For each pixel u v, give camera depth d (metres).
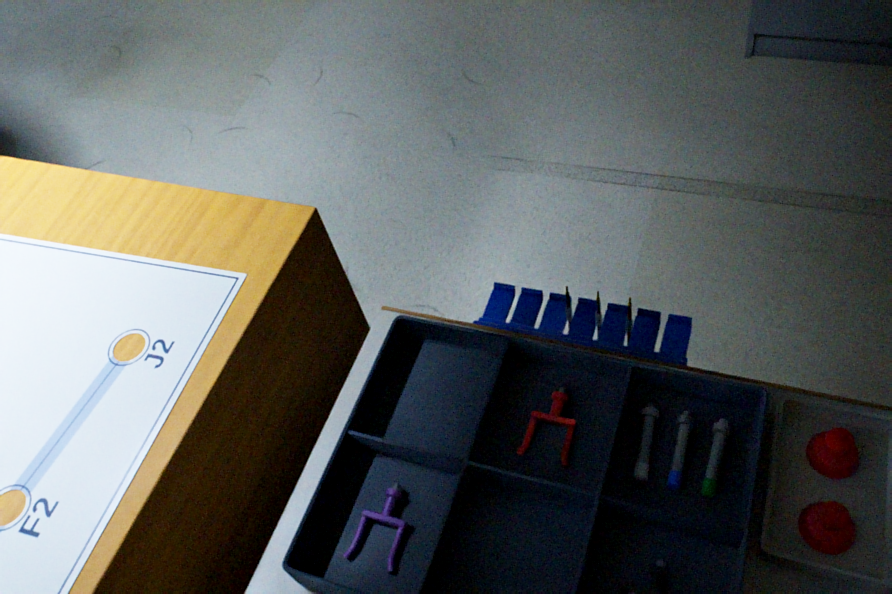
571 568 0.493
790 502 0.498
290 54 2.420
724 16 2.223
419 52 2.330
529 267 1.790
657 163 1.924
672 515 0.480
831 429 0.498
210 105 2.325
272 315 0.611
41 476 0.529
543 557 0.500
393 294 1.801
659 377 0.547
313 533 0.526
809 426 0.526
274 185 2.078
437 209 1.940
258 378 0.608
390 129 2.144
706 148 1.930
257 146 2.182
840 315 1.600
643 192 1.875
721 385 0.529
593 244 1.803
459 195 1.957
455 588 0.497
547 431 0.552
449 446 0.556
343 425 0.583
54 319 0.612
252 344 0.592
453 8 2.439
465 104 2.160
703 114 2.002
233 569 0.623
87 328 0.602
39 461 0.536
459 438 0.558
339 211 1.985
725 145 1.927
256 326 0.593
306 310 0.660
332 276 0.692
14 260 0.658
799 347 1.570
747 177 1.856
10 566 0.493
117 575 0.494
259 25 2.540
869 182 1.794
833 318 1.598
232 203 0.663
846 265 1.670
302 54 2.410
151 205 0.676
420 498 0.536
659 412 0.548
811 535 0.478
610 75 2.144
